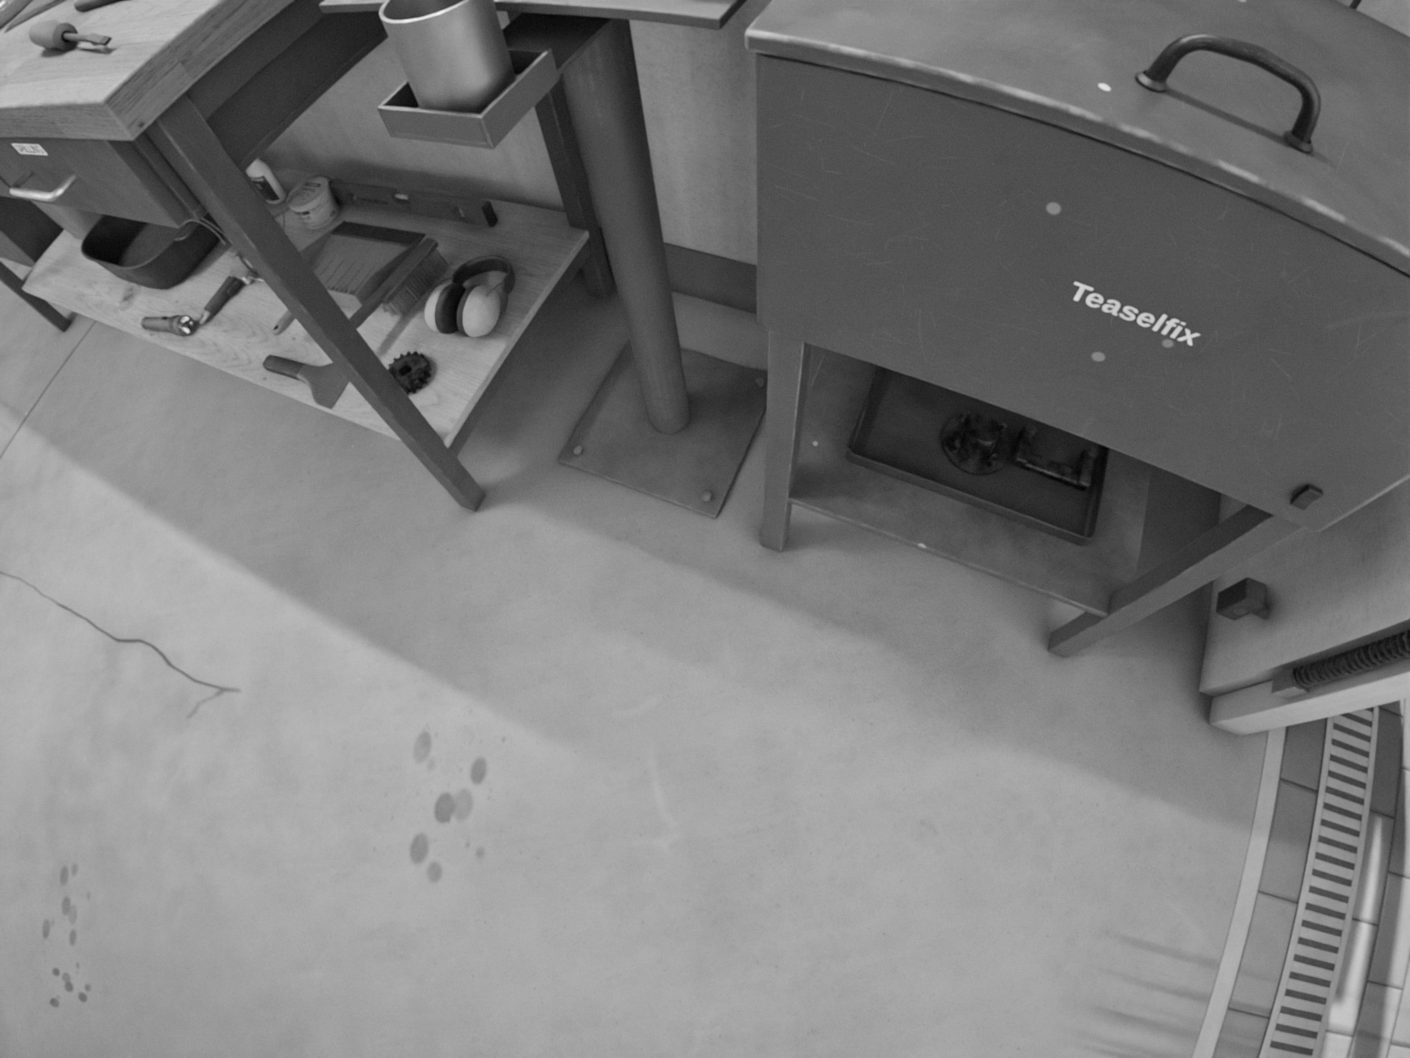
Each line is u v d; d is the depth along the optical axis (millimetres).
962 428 958
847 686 1046
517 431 1270
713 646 1085
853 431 947
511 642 1107
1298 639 772
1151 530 1112
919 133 365
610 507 1194
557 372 1319
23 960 881
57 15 503
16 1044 810
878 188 416
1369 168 289
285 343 1156
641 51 877
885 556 1127
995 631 1063
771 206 469
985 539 902
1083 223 368
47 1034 825
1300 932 811
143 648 1137
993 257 425
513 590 1143
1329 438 404
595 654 1091
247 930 924
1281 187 280
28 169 538
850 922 905
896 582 1108
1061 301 431
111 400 1412
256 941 916
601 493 1206
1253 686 880
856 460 943
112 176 489
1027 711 1008
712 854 958
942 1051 816
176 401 1384
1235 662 913
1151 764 955
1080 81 315
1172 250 352
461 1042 854
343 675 1098
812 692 1046
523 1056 845
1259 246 317
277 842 984
